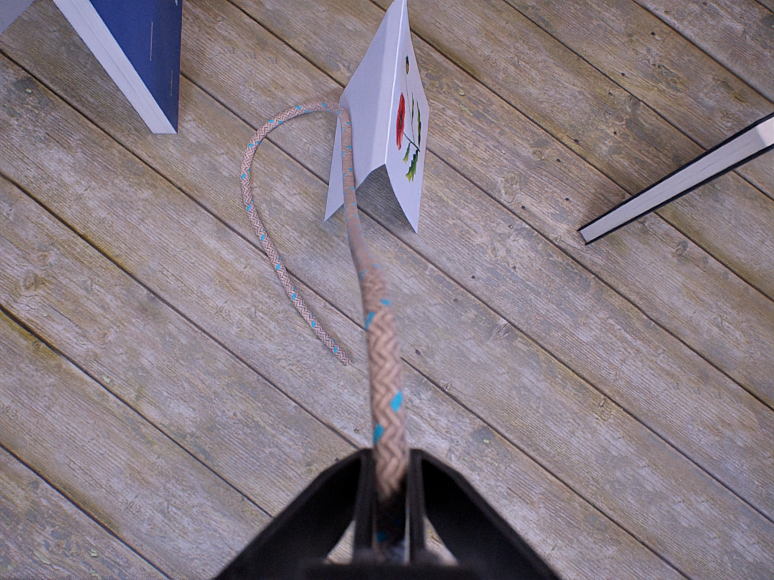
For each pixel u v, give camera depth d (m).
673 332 0.475
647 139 0.499
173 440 0.431
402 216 0.471
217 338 0.445
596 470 0.453
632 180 0.492
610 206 0.487
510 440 0.451
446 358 0.457
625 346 0.470
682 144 0.501
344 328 0.454
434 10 0.500
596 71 0.504
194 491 0.427
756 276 0.488
